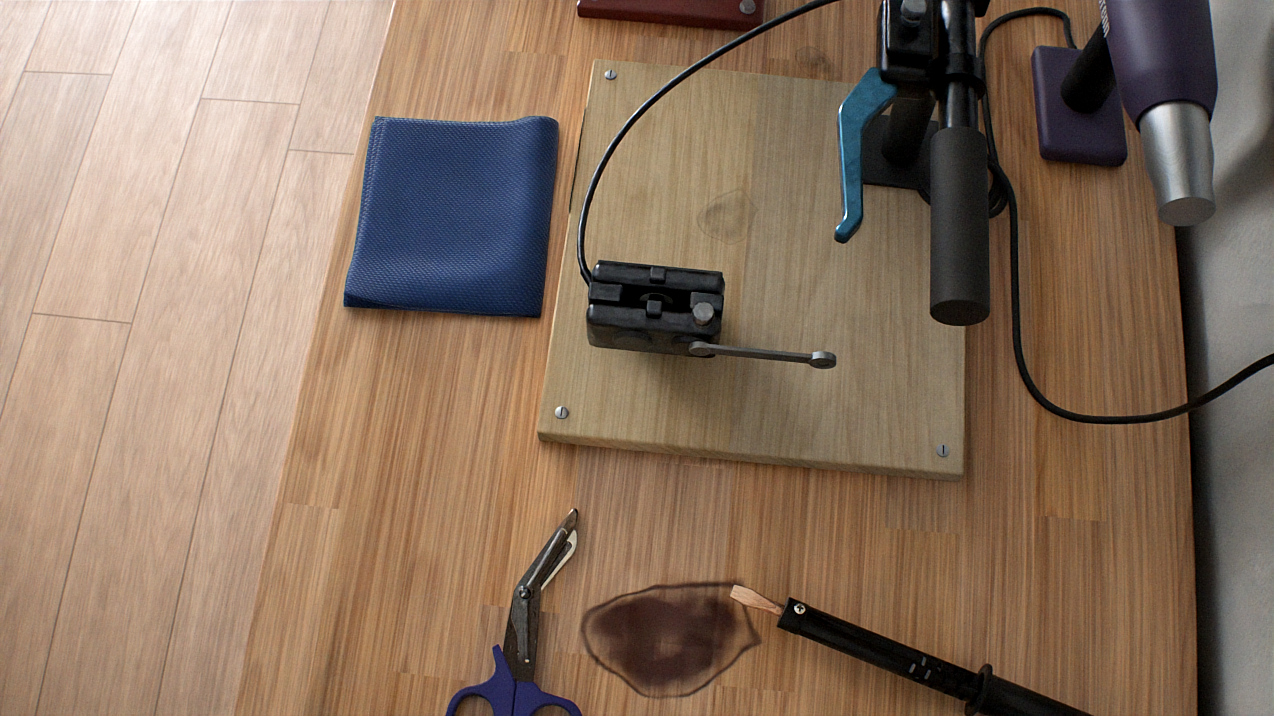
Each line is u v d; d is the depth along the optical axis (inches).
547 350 34.33
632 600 31.63
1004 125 37.26
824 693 30.68
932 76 27.18
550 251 35.53
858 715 30.45
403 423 33.50
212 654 66.74
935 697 30.61
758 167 35.79
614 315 30.91
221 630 67.28
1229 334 33.24
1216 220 34.80
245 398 72.73
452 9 38.97
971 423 33.48
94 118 80.73
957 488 32.77
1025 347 34.36
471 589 31.73
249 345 74.07
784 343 33.64
